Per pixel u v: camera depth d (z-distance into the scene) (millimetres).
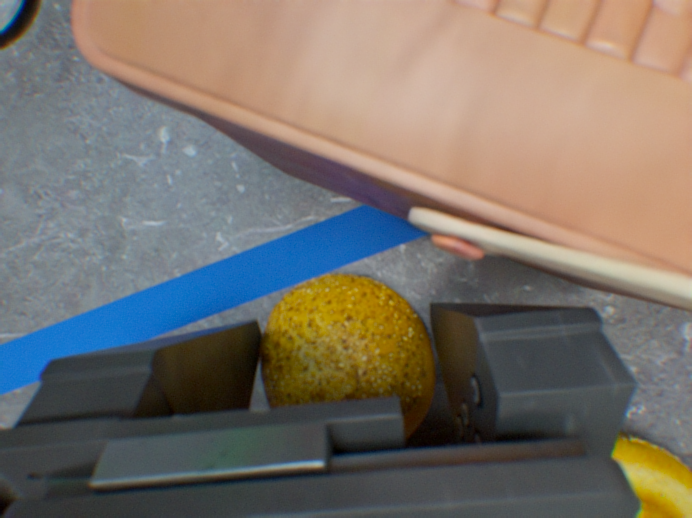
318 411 85
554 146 72
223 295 212
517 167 74
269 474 79
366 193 144
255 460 79
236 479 79
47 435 88
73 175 217
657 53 68
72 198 218
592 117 71
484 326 99
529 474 72
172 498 75
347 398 174
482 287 202
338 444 88
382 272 206
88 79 216
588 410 91
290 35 75
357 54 74
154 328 215
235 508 73
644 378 197
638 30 69
